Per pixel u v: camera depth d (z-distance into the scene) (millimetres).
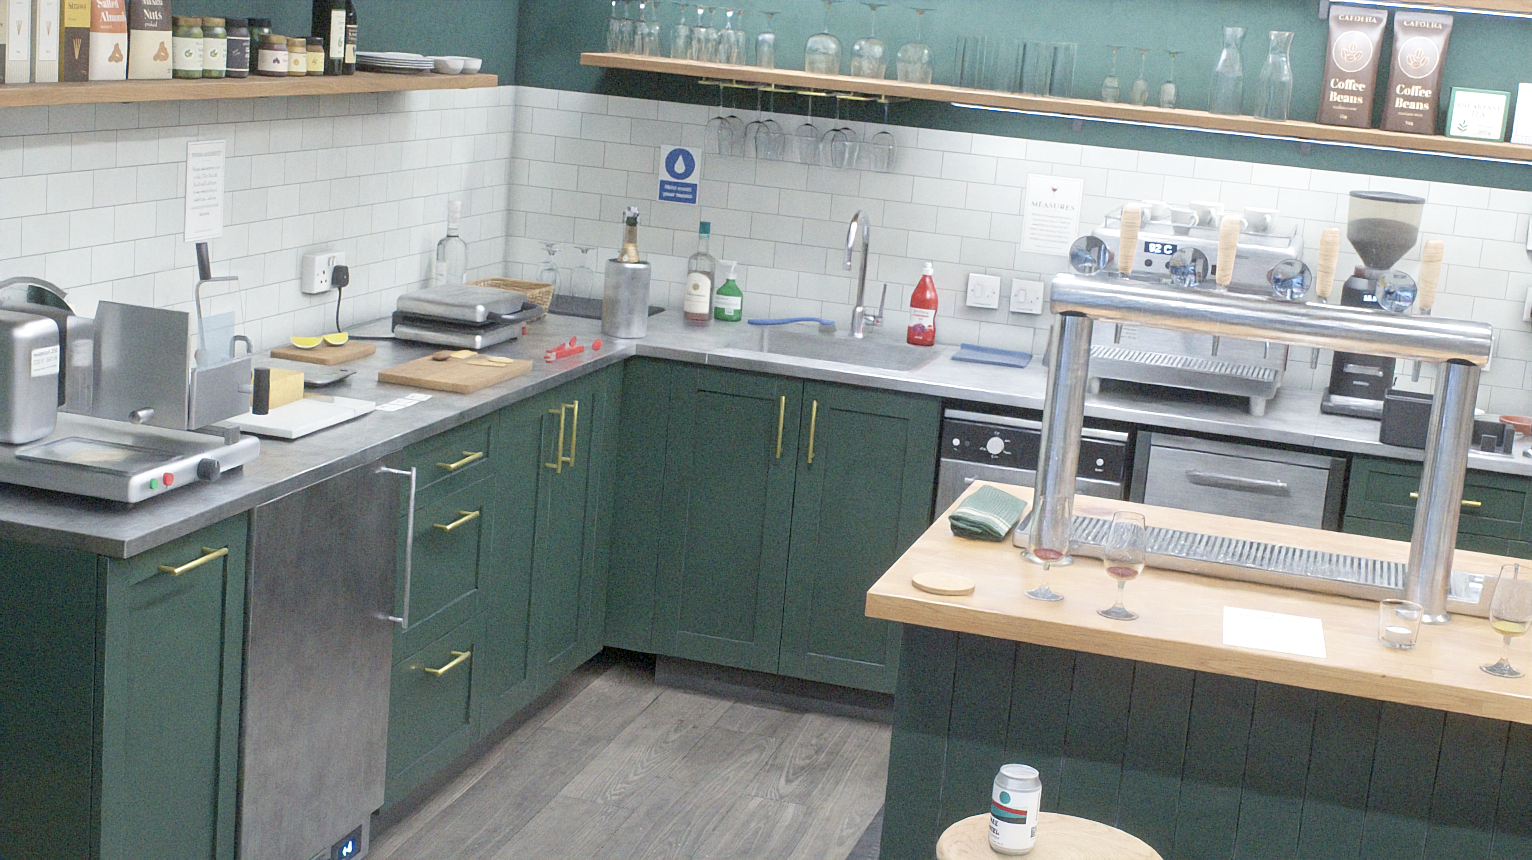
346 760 4137
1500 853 3281
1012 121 5731
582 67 6024
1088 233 5715
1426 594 3317
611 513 5502
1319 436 5008
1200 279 3382
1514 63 5376
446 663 4603
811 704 5549
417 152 5510
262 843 3843
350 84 4595
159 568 3393
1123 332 5390
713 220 5984
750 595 5488
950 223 5809
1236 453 5133
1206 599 3346
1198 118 5337
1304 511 5109
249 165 4698
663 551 5523
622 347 5337
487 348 5151
